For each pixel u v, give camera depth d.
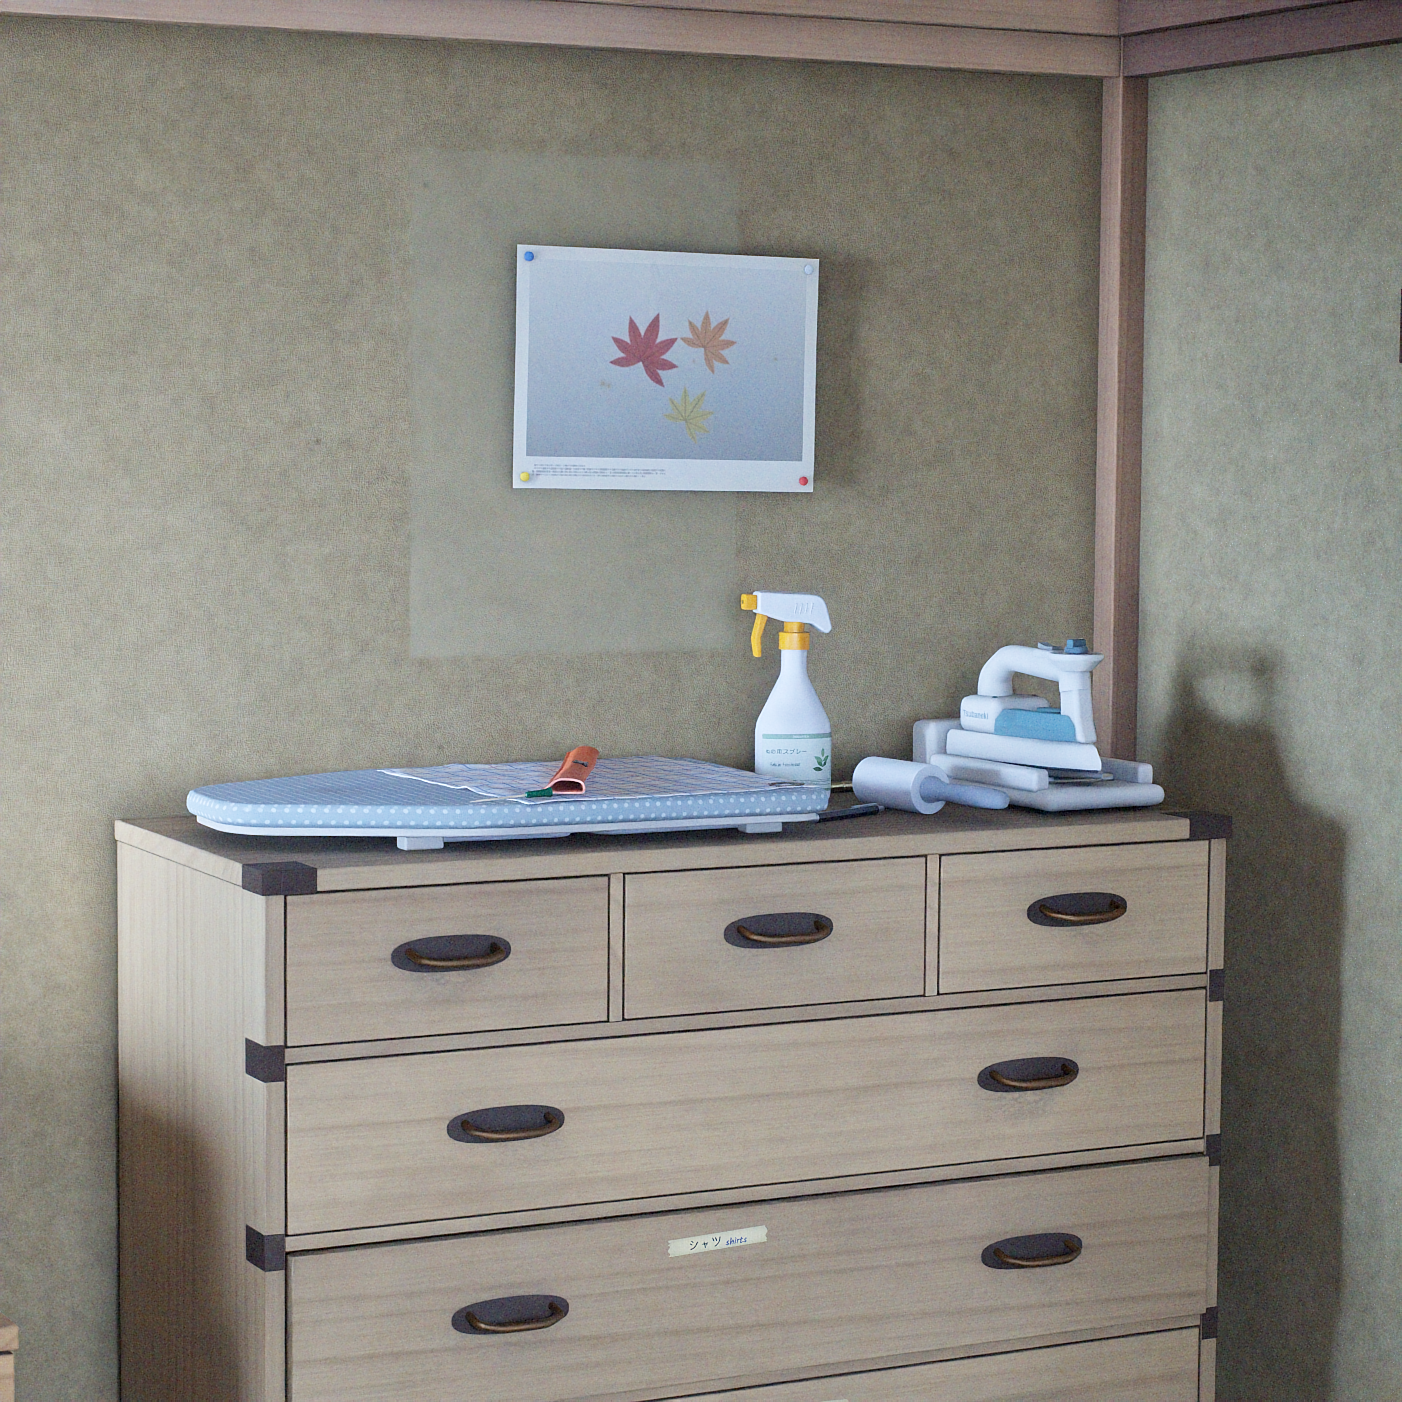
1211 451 3.946
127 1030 3.552
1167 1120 3.655
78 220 3.511
